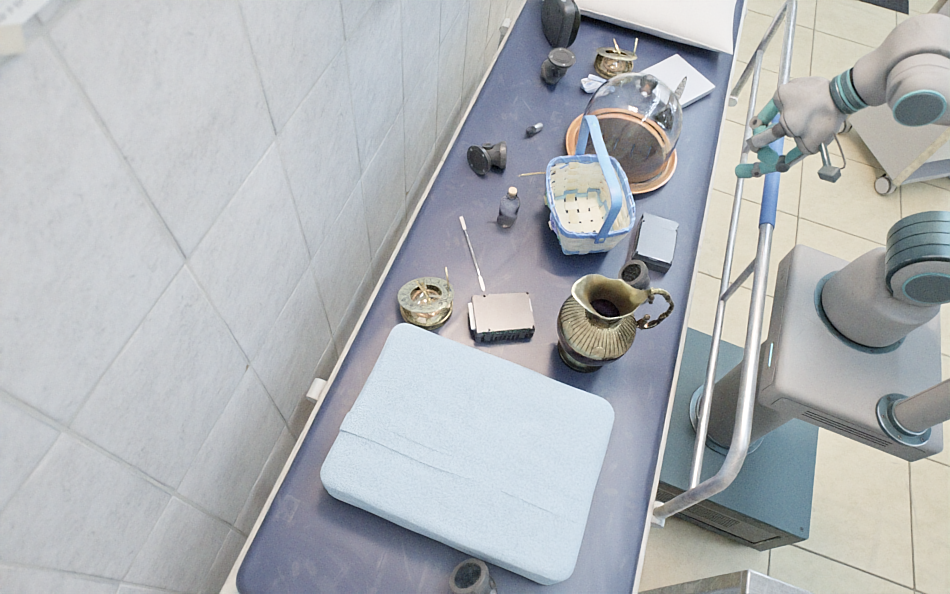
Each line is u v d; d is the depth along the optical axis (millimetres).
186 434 814
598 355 989
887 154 2457
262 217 818
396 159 1321
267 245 861
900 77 742
